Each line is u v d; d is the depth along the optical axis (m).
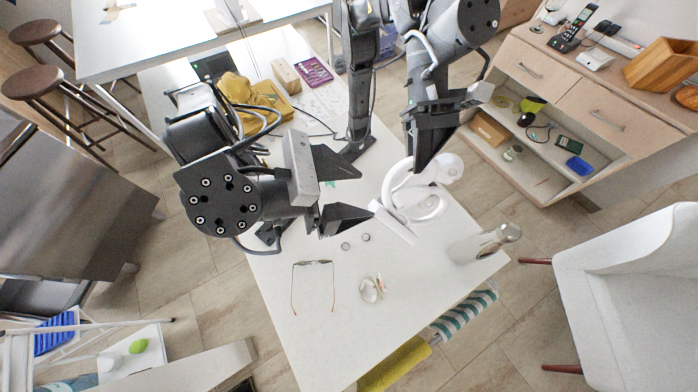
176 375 0.683
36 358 0.849
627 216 1.546
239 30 1.334
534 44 1.136
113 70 1.185
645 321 0.886
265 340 1.241
